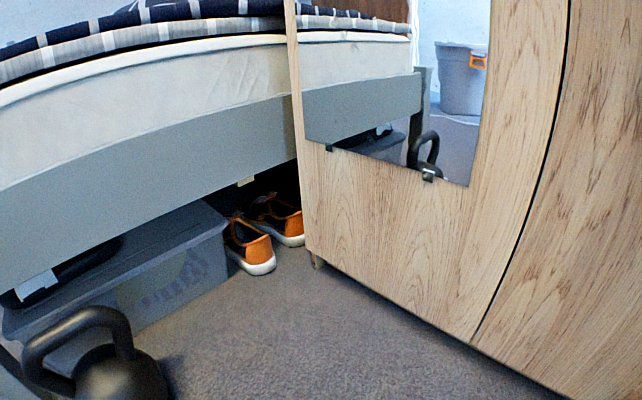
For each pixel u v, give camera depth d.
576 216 0.232
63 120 0.321
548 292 0.281
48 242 0.325
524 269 0.299
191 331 0.553
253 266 0.677
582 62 0.178
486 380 0.407
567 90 0.199
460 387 0.407
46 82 0.290
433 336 0.506
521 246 0.293
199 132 0.451
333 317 0.574
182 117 0.454
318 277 0.679
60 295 0.409
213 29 0.459
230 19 0.469
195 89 0.452
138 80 0.380
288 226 0.749
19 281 0.300
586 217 0.224
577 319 0.257
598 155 0.197
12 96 0.260
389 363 0.470
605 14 0.142
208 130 0.462
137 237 0.558
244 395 0.432
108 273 0.463
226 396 0.430
